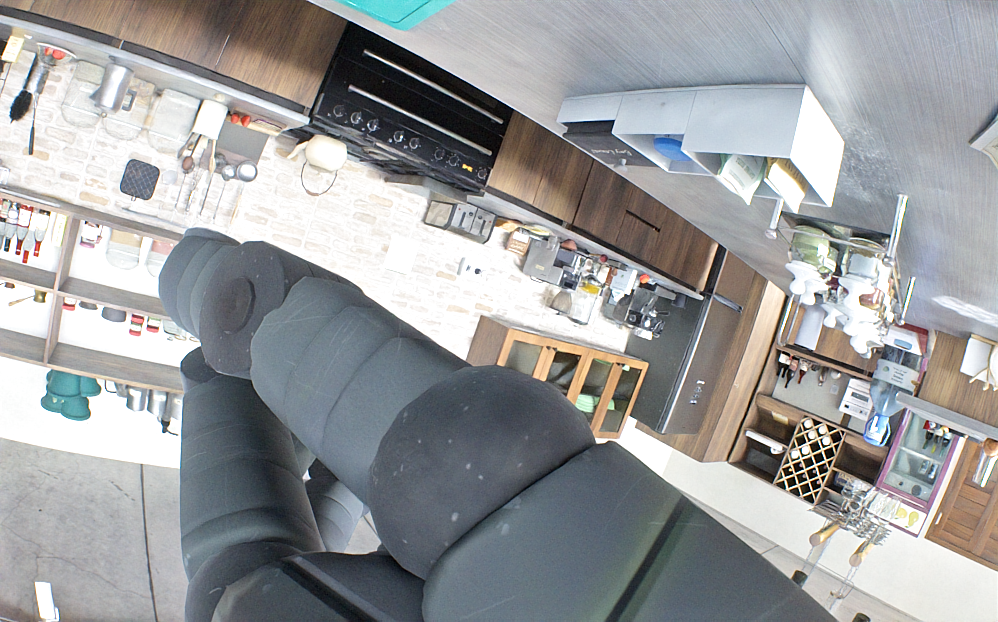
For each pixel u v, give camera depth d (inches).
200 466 2.19
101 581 56.94
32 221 66.00
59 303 71.28
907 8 10.32
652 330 151.85
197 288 2.49
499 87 32.40
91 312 80.18
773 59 17.06
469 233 113.76
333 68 74.48
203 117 75.82
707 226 50.51
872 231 23.64
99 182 76.13
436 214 113.54
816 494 151.88
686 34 18.13
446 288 126.64
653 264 134.26
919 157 17.92
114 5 52.93
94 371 73.93
